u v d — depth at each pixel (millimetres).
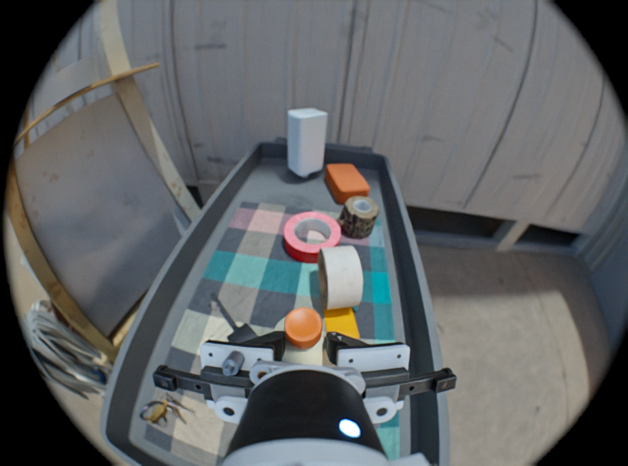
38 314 120
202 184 1269
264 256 433
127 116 297
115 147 301
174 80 811
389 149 1077
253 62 800
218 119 992
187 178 1249
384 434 214
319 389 66
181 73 805
